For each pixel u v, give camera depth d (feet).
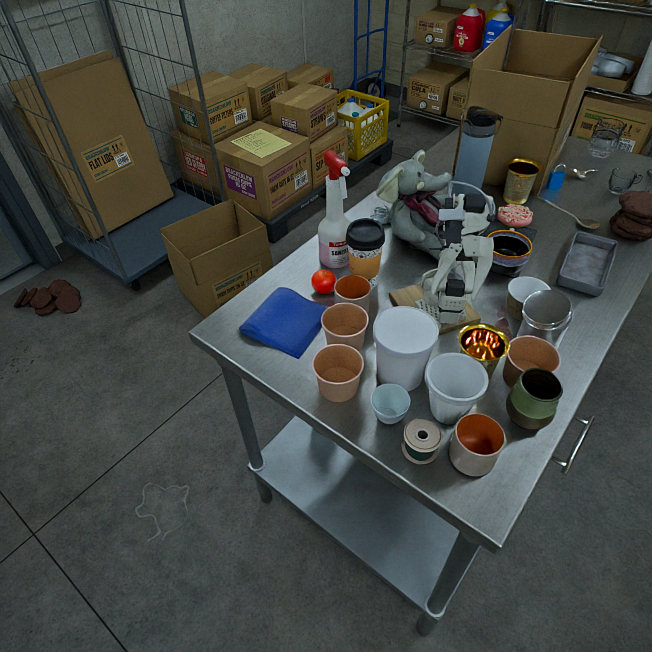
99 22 7.638
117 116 7.998
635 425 6.192
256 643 4.705
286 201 8.911
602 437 6.092
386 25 11.520
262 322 3.464
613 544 5.215
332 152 3.407
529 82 3.990
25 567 5.261
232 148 8.458
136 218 8.875
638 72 8.623
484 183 4.778
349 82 13.156
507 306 3.531
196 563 5.229
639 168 4.871
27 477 5.988
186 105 8.544
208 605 4.946
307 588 5.023
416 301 3.522
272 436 6.264
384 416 2.775
